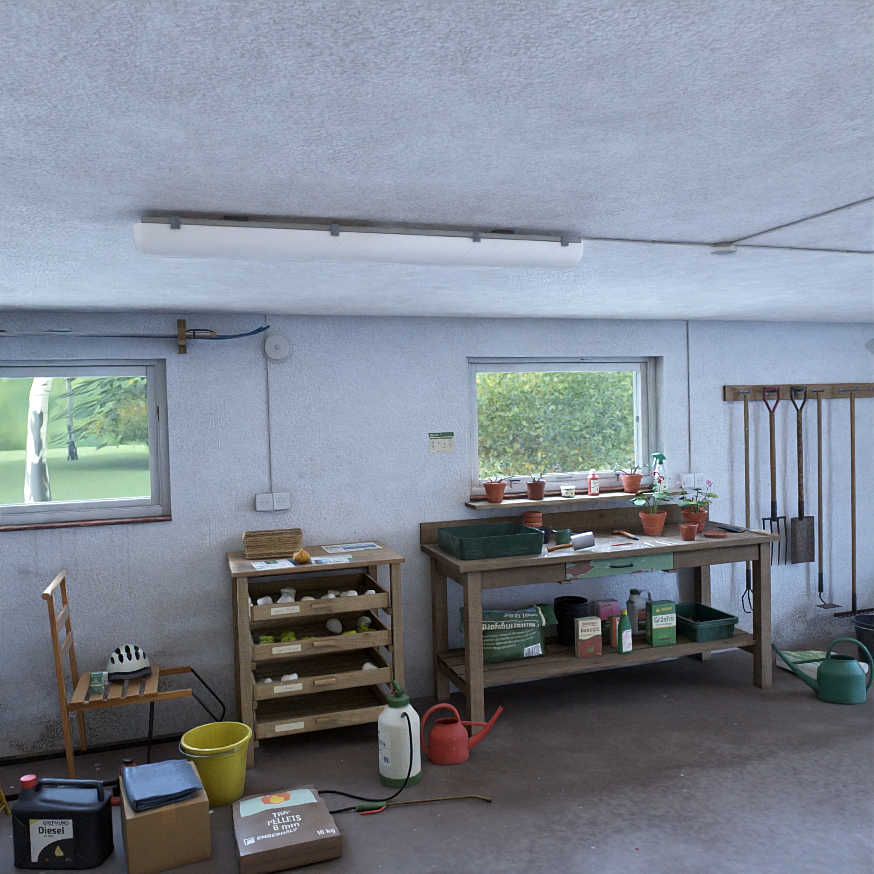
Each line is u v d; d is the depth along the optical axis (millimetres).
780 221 2194
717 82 1224
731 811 3005
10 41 1026
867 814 2947
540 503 4326
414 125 1381
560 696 4261
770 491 5033
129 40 1036
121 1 936
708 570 4778
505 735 3772
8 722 3657
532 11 990
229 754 3136
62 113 1278
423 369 4274
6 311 3601
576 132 1438
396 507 4240
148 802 2705
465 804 3121
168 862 2707
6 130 1344
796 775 3278
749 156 1601
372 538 4201
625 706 4092
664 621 4274
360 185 1743
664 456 4658
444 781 3320
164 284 2987
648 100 1292
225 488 3953
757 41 1085
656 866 2661
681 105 1317
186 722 3914
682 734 3724
